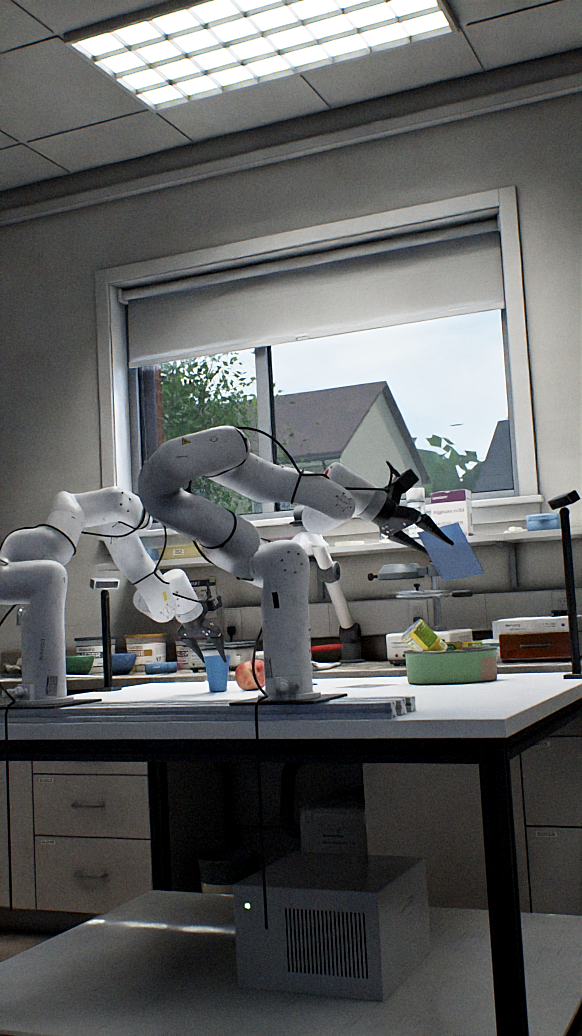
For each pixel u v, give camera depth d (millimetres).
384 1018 2317
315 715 2080
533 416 3927
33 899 3906
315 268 4420
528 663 3324
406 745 2002
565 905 3173
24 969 2781
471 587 3976
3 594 2425
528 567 3898
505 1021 1899
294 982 2504
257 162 4404
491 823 1930
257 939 2548
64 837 3871
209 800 4138
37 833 3918
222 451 2104
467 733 1948
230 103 4221
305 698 2132
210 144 4540
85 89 4052
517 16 3705
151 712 2231
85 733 2272
